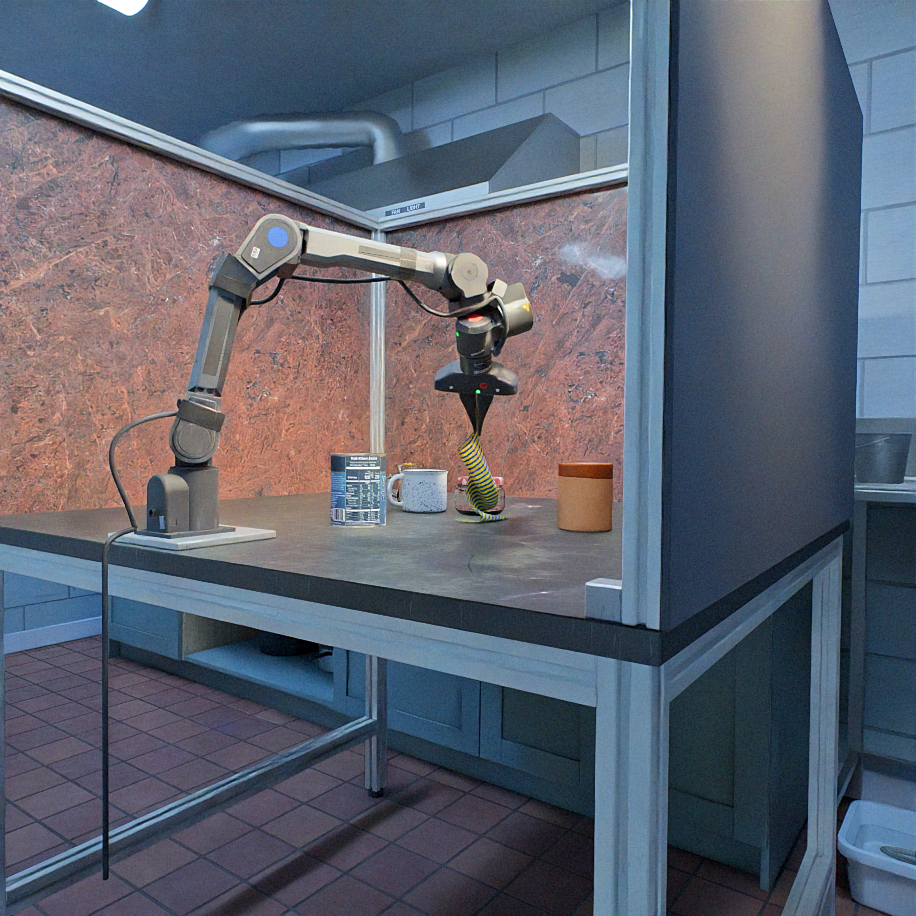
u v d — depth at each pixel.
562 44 2.534
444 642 0.649
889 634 1.977
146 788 2.047
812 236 0.943
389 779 2.112
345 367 1.931
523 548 0.909
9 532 1.077
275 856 1.717
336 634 0.711
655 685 0.538
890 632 1.975
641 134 0.517
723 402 0.614
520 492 1.778
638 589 0.529
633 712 0.538
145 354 1.460
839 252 1.141
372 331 2.003
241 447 1.659
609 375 1.640
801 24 0.850
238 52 2.721
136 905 1.534
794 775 1.789
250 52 2.720
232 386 1.635
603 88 2.445
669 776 1.714
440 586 0.666
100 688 2.862
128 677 2.997
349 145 2.835
